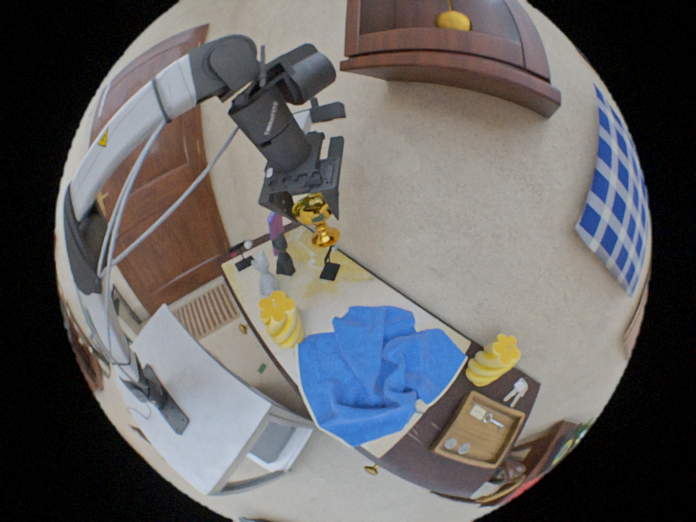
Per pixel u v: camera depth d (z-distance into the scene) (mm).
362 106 346
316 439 705
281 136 187
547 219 195
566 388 164
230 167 1280
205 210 1246
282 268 484
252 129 165
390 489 421
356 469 558
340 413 234
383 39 146
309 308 428
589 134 76
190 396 229
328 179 236
